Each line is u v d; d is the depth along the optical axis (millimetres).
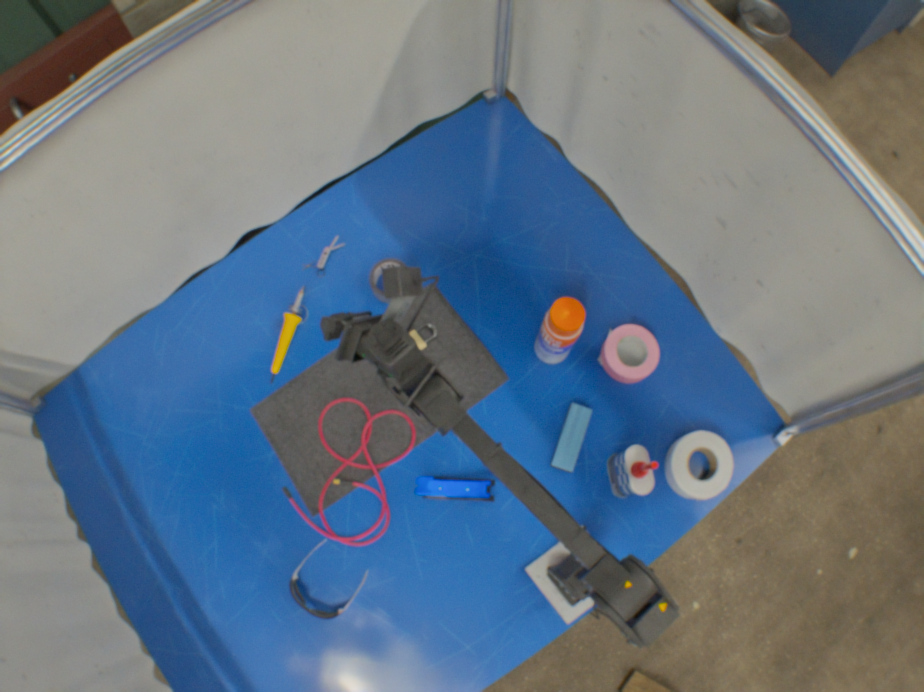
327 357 1436
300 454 1369
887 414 2114
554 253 1521
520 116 1643
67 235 1064
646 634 779
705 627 1897
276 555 1305
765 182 1024
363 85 1324
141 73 899
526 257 1517
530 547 1317
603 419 1402
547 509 819
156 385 1416
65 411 1391
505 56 1494
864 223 853
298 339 1453
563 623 1267
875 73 2652
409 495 1350
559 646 1887
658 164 1273
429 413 878
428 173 1586
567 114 1483
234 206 1411
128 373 1424
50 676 874
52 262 1096
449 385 914
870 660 1829
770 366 1360
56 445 1364
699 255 1378
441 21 1288
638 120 1249
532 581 1295
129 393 1409
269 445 1378
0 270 1000
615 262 1516
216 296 1484
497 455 857
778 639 1873
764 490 2036
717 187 1162
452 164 1595
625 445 1384
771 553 1969
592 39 1181
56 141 877
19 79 1134
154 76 924
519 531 1328
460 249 1522
